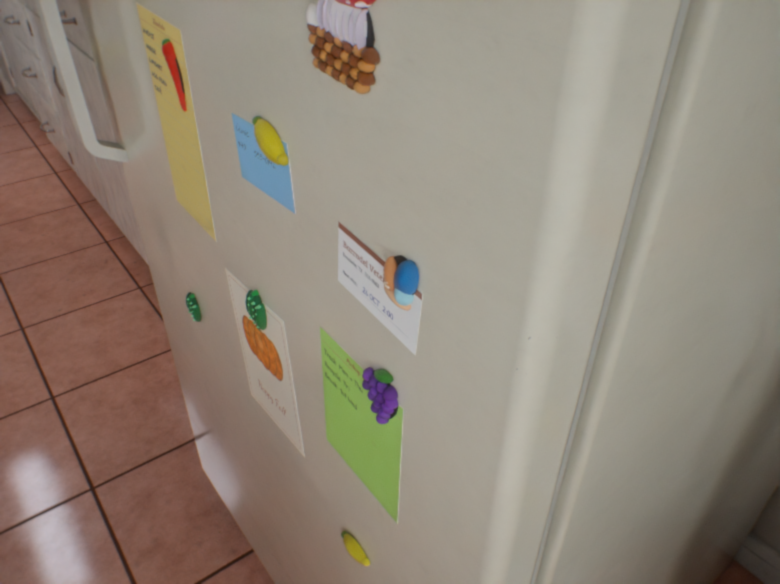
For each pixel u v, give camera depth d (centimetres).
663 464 54.0
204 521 131.5
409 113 31.5
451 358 36.5
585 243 27.7
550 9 22.7
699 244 35.5
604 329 35.6
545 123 24.8
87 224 229.7
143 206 86.9
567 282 28.5
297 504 76.8
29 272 204.7
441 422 40.2
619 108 24.2
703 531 83.2
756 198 37.4
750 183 35.7
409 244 35.8
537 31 23.5
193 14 49.1
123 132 81.1
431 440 42.2
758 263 43.4
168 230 80.3
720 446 64.4
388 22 30.3
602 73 22.8
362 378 47.6
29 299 193.0
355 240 40.7
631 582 70.4
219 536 128.8
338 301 46.3
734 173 33.7
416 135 31.7
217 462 111.5
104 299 193.4
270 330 61.3
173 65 55.4
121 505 134.5
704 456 62.1
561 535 46.6
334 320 48.1
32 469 141.8
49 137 263.6
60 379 165.1
